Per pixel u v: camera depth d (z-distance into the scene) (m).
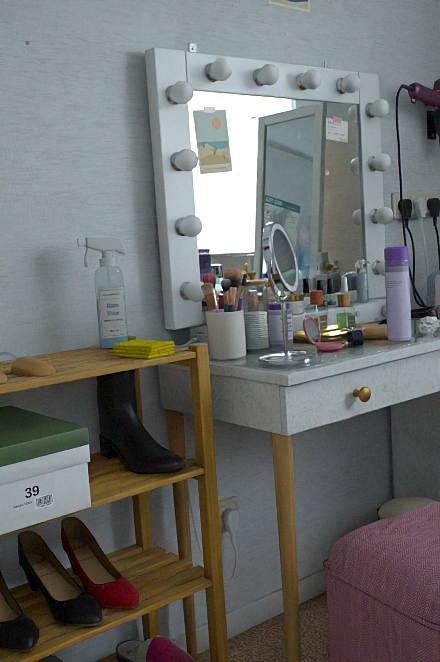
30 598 1.514
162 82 1.699
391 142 2.294
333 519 2.216
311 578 2.152
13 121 1.545
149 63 1.700
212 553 1.536
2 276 1.547
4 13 1.522
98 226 1.680
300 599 2.128
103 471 1.541
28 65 1.559
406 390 1.684
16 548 1.596
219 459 1.932
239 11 1.899
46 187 1.597
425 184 2.409
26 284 1.580
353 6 2.159
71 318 1.650
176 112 1.727
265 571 2.054
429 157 2.415
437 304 2.039
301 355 1.514
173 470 1.473
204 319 1.808
